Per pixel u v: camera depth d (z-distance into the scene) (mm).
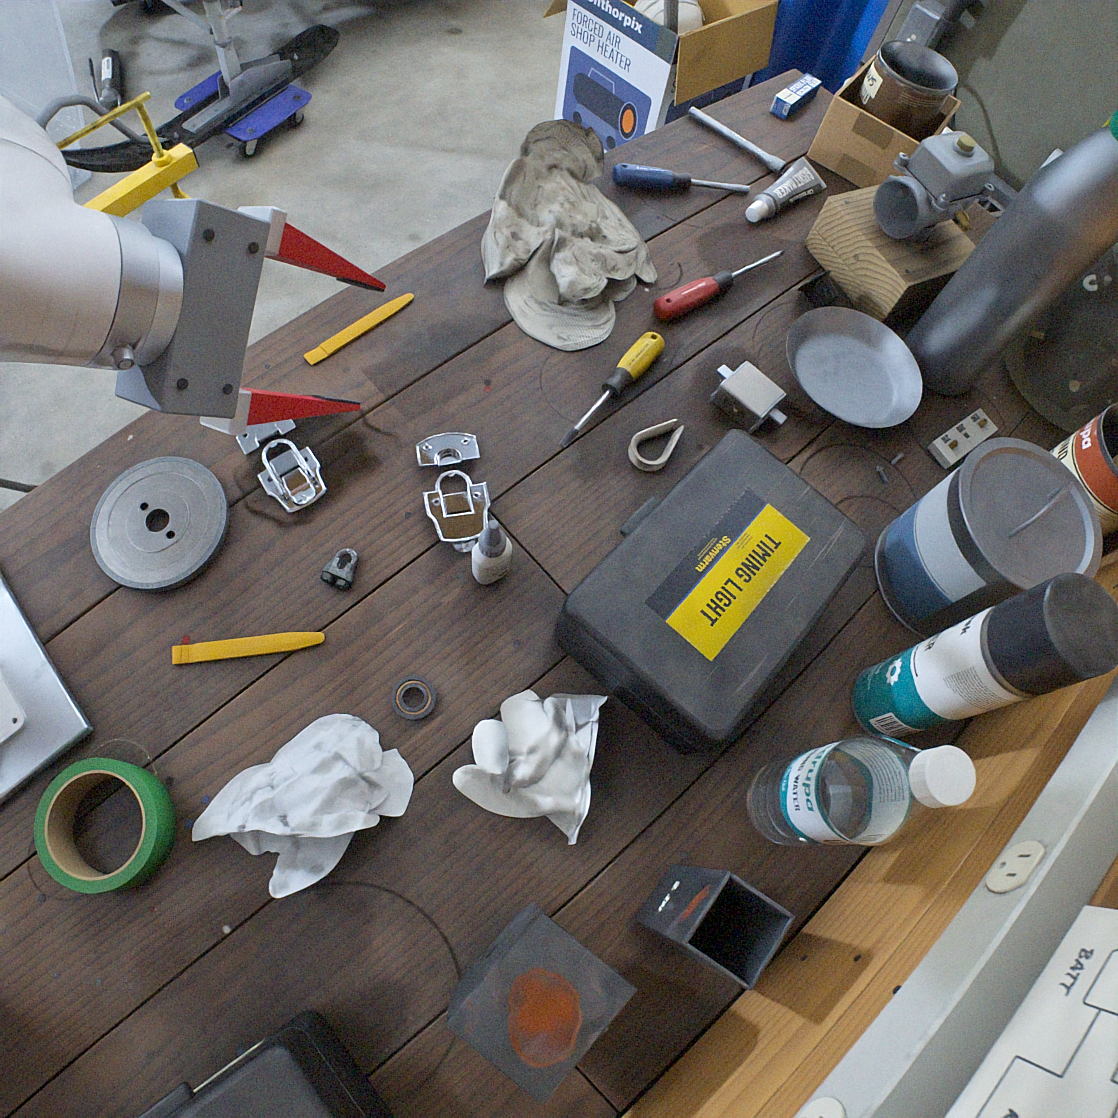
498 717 554
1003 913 292
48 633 537
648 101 1644
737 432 572
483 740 537
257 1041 446
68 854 464
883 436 692
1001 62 979
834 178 842
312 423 632
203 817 499
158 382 342
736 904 474
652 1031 476
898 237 676
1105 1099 195
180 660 539
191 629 553
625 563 519
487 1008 388
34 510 575
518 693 563
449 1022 383
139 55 2209
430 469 627
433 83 2253
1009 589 495
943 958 299
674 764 553
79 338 292
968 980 274
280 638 554
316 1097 360
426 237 1965
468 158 2112
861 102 785
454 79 2271
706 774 552
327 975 470
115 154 1791
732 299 738
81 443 1625
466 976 463
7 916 456
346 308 685
